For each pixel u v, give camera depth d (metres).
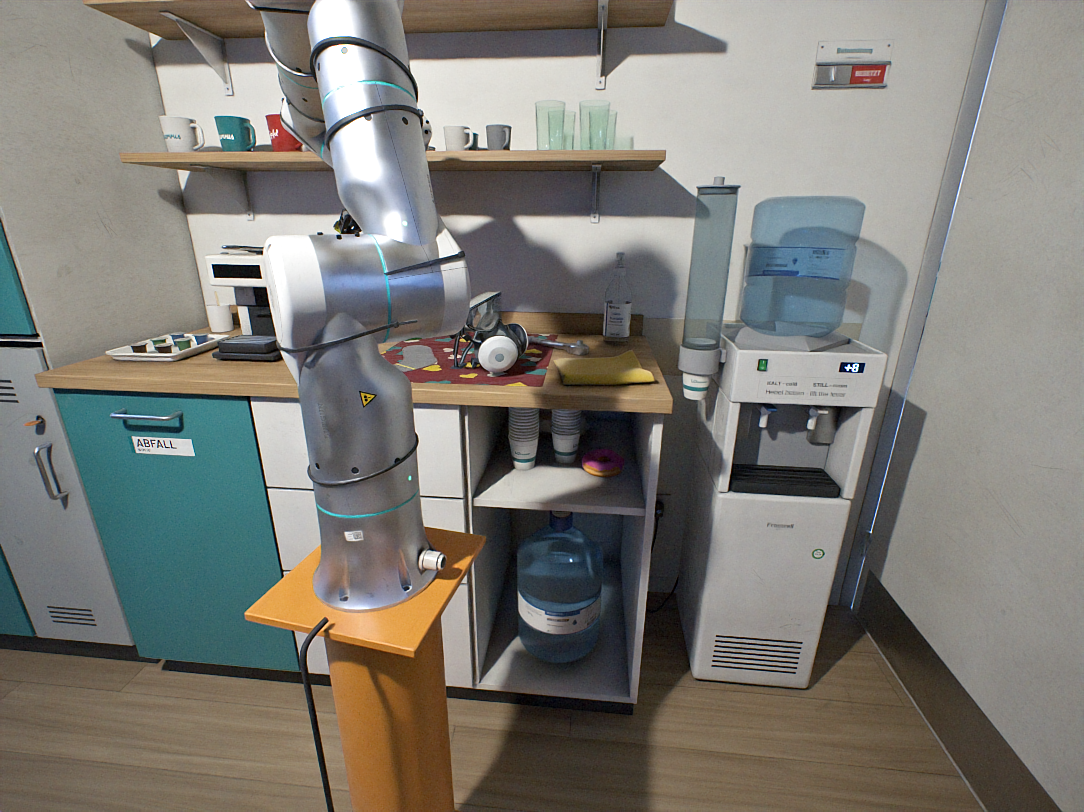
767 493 1.220
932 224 1.320
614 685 1.280
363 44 0.531
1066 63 0.988
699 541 1.399
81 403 1.108
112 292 1.290
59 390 1.102
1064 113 0.988
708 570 1.303
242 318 1.266
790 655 1.357
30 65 1.084
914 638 1.364
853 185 1.317
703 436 1.402
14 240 1.067
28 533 1.301
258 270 1.138
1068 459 0.951
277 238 0.500
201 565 1.223
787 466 1.301
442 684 0.738
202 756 1.223
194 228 1.528
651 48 1.264
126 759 1.215
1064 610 0.947
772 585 1.293
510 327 1.157
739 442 1.300
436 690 0.717
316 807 1.118
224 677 1.434
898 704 1.368
